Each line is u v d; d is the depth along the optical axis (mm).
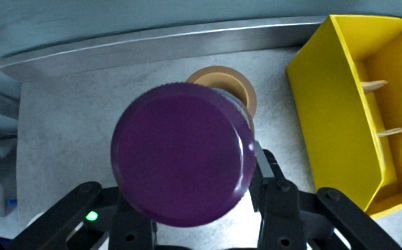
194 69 320
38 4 200
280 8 273
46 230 58
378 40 258
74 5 215
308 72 261
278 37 301
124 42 264
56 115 299
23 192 269
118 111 302
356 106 186
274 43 317
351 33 237
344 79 198
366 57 311
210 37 281
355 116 189
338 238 76
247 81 264
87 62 292
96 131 294
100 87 310
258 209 95
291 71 306
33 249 51
